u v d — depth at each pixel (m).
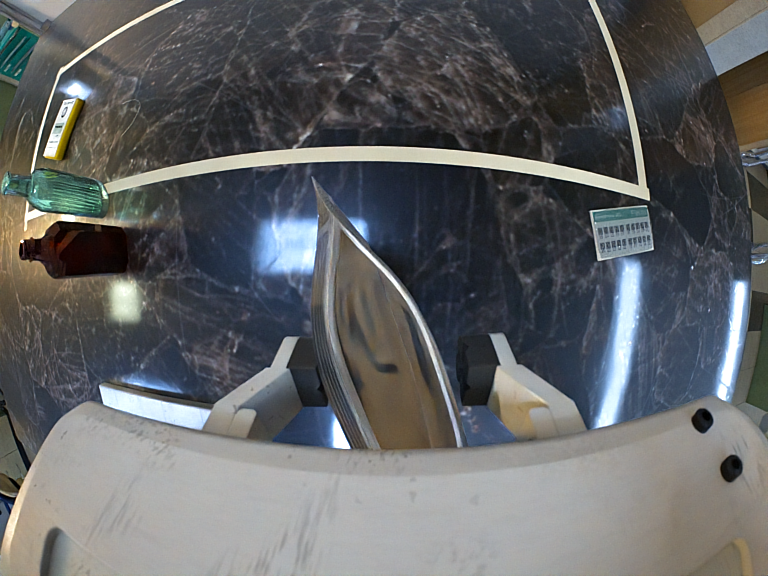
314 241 0.291
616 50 0.253
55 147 0.253
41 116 0.263
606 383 0.304
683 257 0.285
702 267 0.285
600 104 0.267
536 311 0.296
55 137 0.250
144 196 0.286
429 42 0.264
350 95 0.274
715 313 0.292
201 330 0.302
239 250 0.292
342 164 0.282
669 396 0.307
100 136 0.275
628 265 0.288
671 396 0.307
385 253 0.291
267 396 0.078
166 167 0.282
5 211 0.285
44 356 0.315
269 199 0.287
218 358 0.305
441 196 0.285
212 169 0.283
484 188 0.283
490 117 0.274
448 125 0.276
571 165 0.278
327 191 0.285
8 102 0.650
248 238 0.291
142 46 0.258
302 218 0.289
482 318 0.297
